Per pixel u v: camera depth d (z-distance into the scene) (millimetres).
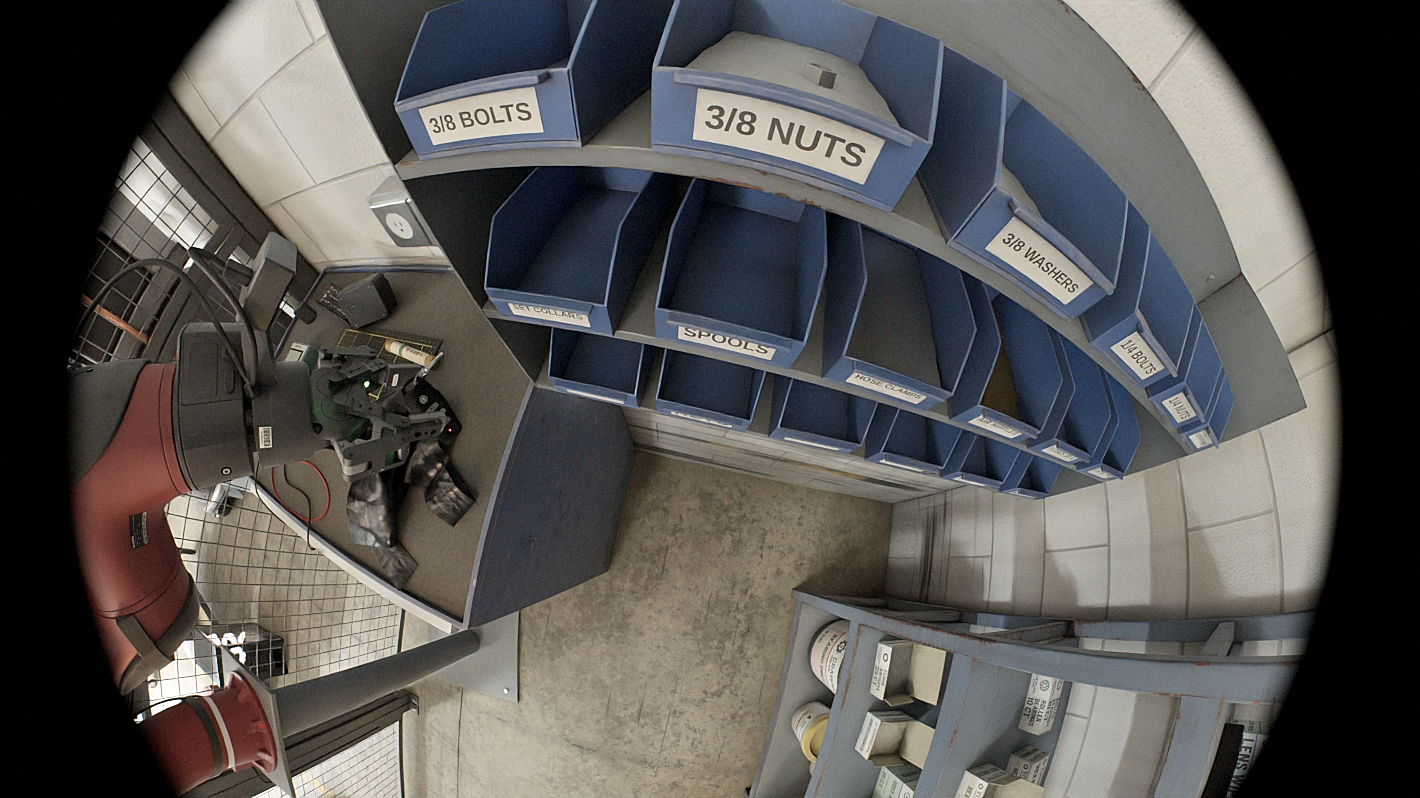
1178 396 101
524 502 436
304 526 287
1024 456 372
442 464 361
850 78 117
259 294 71
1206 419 96
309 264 421
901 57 88
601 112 110
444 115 85
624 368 404
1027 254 99
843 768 616
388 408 320
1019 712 345
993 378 266
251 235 230
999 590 715
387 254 421
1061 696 351
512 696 1005
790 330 265
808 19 123
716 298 268
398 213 273
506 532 390
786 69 103
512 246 225
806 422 407
